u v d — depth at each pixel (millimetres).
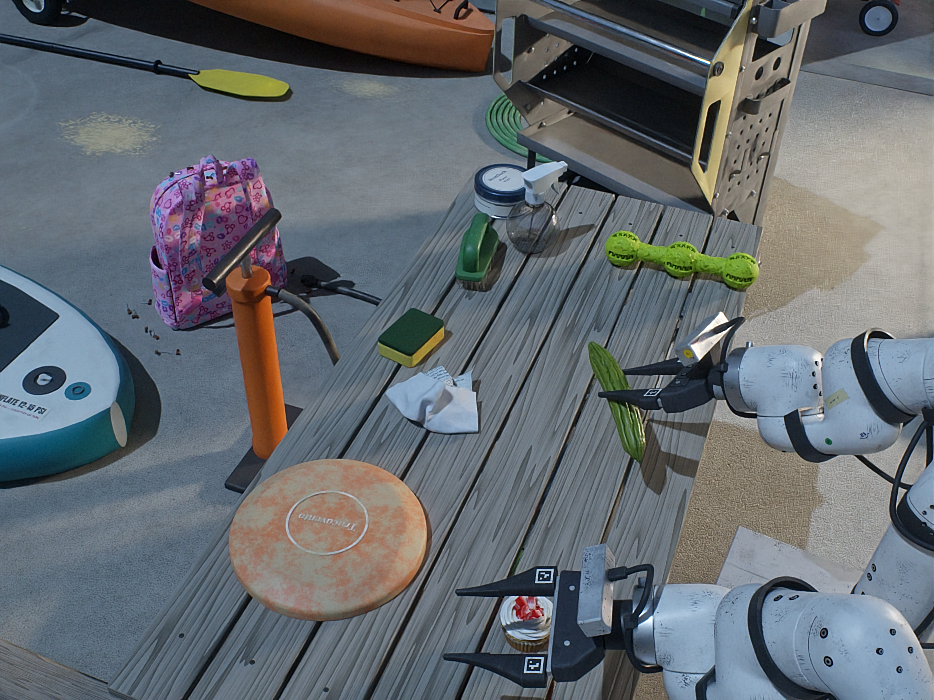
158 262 2819
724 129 2447
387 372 1542
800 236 3276
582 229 1847
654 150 2956
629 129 2642
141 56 4165
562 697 1137
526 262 1792
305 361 2757
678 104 2855
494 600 1235
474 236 1674
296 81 4016
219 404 2622
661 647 958
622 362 1573
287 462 1398
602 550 989
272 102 3878
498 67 2752
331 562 1233
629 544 1305
